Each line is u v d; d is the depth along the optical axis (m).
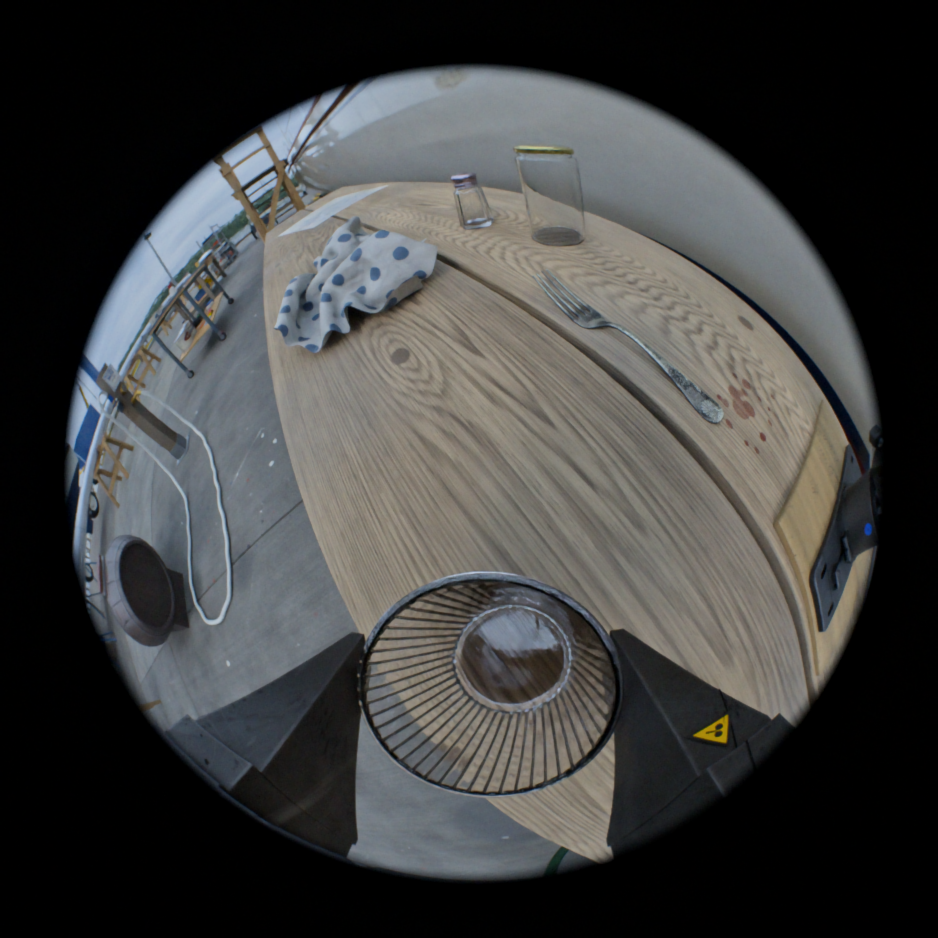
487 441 0.210
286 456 1.124
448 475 0.207
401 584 0.185
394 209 0.478
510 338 0.243
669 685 0.056
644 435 0.188
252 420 1.286
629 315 0.230
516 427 0.210
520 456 0.201
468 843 0.383
